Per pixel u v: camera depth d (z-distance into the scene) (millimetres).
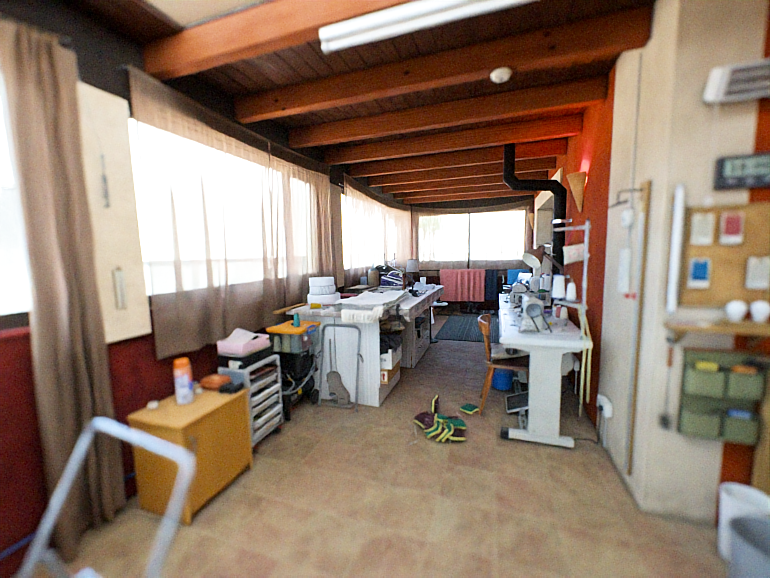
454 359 4204
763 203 1420
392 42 1949
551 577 1394
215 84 2378
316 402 3067
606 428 2269
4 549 1424
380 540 1592
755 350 1499
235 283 2513
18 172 1327
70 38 1598
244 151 2647
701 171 1490
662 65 1585
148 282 9284
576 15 1760
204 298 2309
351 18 1506
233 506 1830
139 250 1894
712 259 1503
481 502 1816
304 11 1563
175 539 1625
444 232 7611
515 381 3346
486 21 1789
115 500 1750
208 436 1811
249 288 2690
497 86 2505
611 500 1808
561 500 1817
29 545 1501
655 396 1649
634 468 1820
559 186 3469
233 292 2501
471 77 2050
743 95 1383
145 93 1892
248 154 2665
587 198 2854
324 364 3104
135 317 1879
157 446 841
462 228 7458
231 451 1972
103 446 1652
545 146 3789
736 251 1472
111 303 1760
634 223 1875
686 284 1546
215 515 1769
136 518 1762
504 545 1549
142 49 1918
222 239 2444
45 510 1552
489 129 3312
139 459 1771
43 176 1418
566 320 2596
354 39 1530
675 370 1609
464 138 3400
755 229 1443
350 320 2863
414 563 1471
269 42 1662
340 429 2602
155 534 1657
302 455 2278
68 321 1535
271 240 2925
